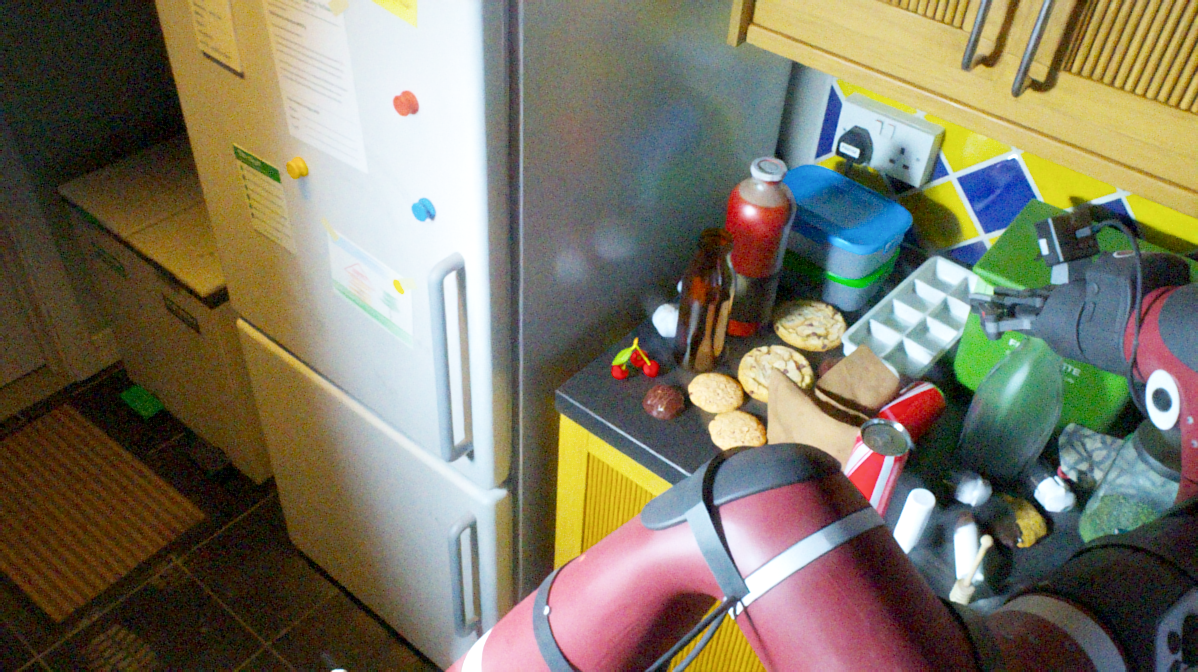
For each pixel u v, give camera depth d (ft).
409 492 5.308
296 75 3.972
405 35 3.424
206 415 7.484
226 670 6.569
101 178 7.077
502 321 4.125
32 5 6.719
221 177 4.846
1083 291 2.899
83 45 7.110
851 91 5.031
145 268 6.747
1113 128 3.005
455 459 4.529
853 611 1.764
